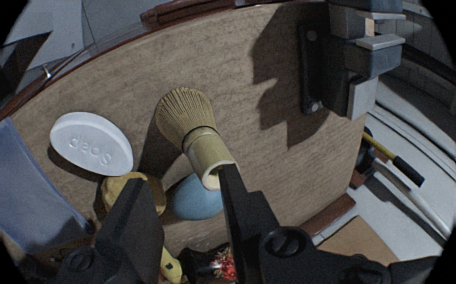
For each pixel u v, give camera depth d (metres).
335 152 0.412
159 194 0.216
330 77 0.246
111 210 0.058
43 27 0.543
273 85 0.261
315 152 0.377
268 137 0.305
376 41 0.161
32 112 0.153
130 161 0.200
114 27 0.823
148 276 0.057
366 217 0.504
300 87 0.280
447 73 0.574
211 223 0.362
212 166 0.146
